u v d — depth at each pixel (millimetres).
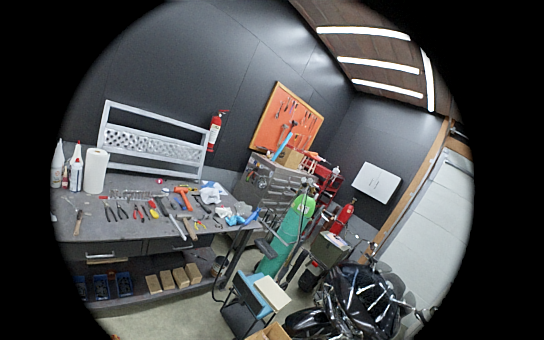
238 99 2092
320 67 2585
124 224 1013
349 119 3534
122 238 919
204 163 2242
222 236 2835
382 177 2794
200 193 1807
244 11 1607
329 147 3790
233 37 1696
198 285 1656
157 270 1599
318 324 1279
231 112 2123
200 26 1475
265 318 1837
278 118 2574
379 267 2390
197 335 1408
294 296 2299
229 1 1475
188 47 1518
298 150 2448
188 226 1228
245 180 2518
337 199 3591
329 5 1586
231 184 2684
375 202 3113
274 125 2594
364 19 1565
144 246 1085
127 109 1344
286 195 2532
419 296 2411
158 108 1638
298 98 2594
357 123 3421
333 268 1355
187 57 1559
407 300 2041
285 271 1878
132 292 1275
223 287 1943
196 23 1441
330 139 3720
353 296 1110
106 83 1277
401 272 2651
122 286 1295
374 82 2737
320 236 2164
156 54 1398
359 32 1733
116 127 1327
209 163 2285
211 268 1858
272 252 1932
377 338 963
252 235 2573
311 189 1831
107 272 1315
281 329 1264
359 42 2021
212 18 1490
